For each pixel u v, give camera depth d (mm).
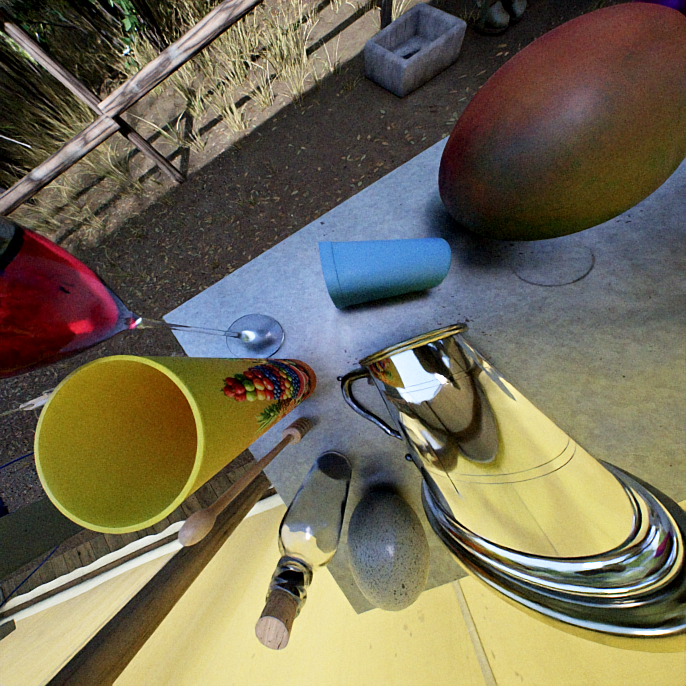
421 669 244
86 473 70
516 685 205
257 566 552
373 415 149
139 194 1388
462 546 73
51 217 1478
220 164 1262
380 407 164
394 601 96
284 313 193
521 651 221
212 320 209
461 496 74
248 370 92
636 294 140
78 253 1435
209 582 581
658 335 134
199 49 876
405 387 89
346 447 166
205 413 57
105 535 1090
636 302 139
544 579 56
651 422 130
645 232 143
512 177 98
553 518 60
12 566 521
